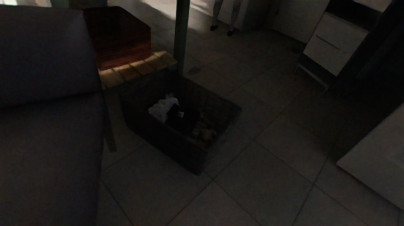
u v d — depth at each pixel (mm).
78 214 452
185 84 1243
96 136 637
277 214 942
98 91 774
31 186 433
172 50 1983
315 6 2440
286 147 1265
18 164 452
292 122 1455
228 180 1033
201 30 2489
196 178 1014
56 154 503
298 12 2587
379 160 1033
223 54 2093
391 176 1023
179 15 1223
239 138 1259
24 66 543
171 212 876
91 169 555
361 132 1494
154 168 1018
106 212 837
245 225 885
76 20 575
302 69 2018
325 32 1669
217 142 892
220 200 950
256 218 914
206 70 1803
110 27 1499
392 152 979
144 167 1013
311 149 1286
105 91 1119
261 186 1037
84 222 457
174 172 1019
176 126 1015
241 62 2023
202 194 958
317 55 1765
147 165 1024
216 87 1631
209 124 1133
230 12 2630
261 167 1124
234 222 887
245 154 1174
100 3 1499
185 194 945
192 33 2378
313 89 1851
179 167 1044
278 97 1664
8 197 405
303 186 1076
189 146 886
